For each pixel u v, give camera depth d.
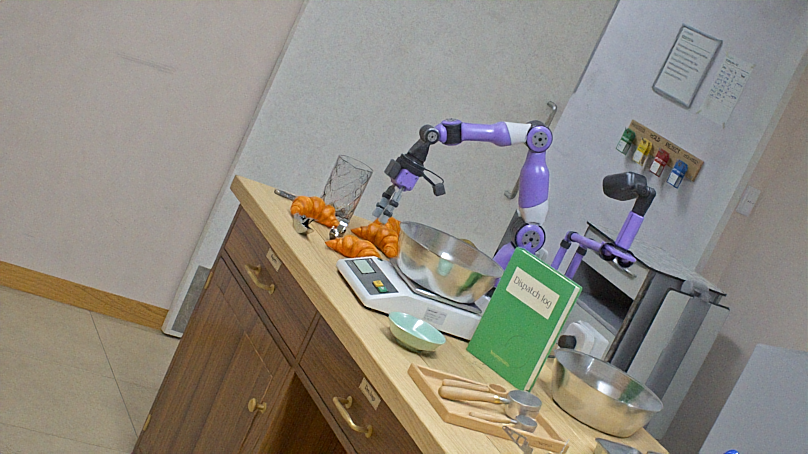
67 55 4.006
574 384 2.574
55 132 4.079
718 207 5.312
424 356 2.538
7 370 3.637
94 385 3.817
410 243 2.711
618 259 2.671
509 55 4.568
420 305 2.687
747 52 5.664
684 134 5.866
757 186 5.304
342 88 4.363
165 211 4.325
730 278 5.353
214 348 3.093
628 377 2.765
